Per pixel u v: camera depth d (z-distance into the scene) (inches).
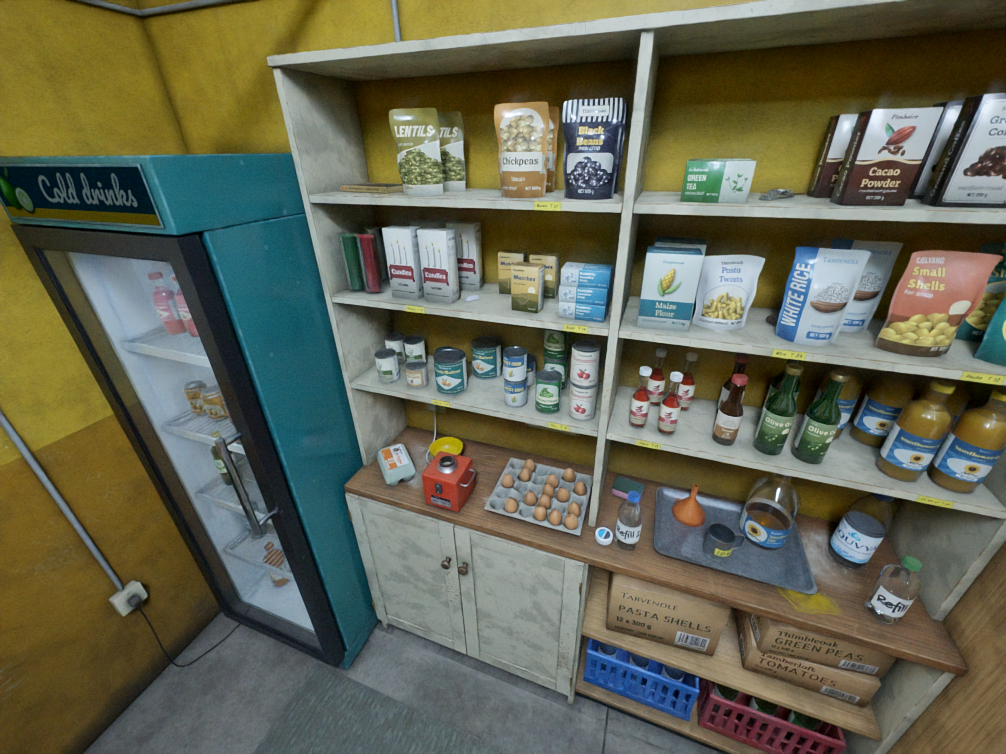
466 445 63.86
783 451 40.32
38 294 47.24
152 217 33.26
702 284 36.94
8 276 44.88
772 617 40.85
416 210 51.13
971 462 33.78
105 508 56.34
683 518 49.70
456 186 44.13
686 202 32.68
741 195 31.35
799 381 41.16
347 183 48.05
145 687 64.88
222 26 49.32
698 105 37.14
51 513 51.11
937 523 40.74
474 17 40.09
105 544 56.96
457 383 49.72
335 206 46.81
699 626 49.00
